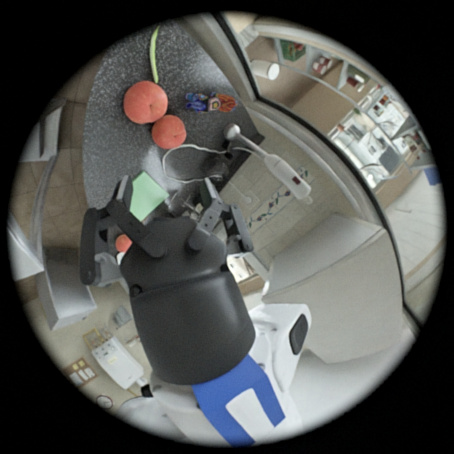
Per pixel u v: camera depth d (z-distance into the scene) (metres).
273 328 0.060
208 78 0.134
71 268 0.577
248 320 0.051
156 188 0.343
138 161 0.224
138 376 0.532
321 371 0.357
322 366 0.394
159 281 0.056
